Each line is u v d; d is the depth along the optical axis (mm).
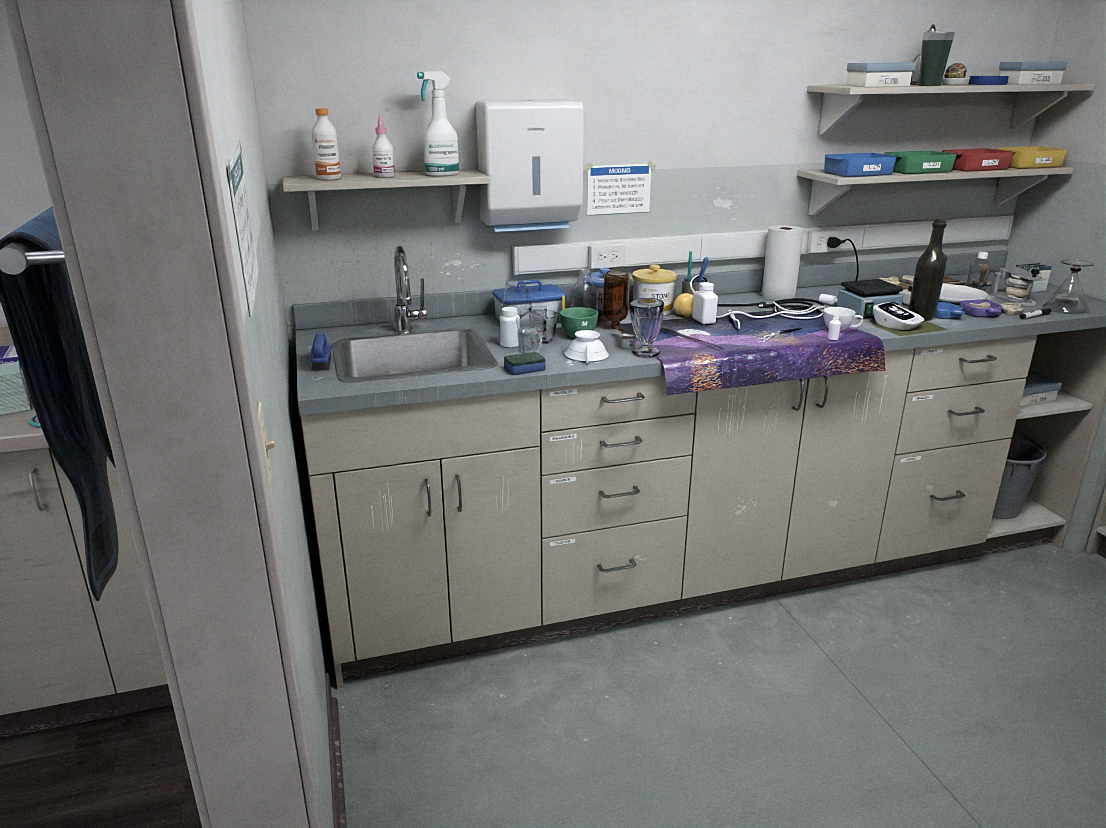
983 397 2570
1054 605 2675
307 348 2280
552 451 2200
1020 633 2546
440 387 2022
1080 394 2828
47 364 1013
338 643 2242
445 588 2272
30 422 1852
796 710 2245
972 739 2152
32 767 2070
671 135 2548
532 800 1974
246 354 916
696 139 2577
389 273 2465
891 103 2721
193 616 978
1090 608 2661
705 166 2620
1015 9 2717
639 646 2487
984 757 2097
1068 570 2857
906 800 1976
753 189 2699
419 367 2420
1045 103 2738
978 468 2685
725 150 2618
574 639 2517
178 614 972
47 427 986
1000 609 2655
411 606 2263
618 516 2346
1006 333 2477
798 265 2694
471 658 2438
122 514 1967
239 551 963
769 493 2473
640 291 2540
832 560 2659
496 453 2153
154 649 2129
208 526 940
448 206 2438
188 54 761
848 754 2105
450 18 2243
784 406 2362
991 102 2827
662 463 2318
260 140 2191
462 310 2554
